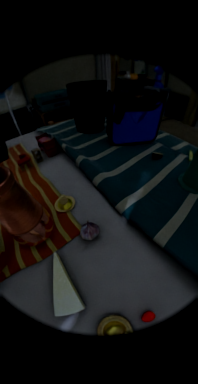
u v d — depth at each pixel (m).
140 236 0.381
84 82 0.785
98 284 0.302
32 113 1.914
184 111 2.350
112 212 0.442
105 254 0.351
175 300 0.262
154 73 2.386
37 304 0.269
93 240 0.380
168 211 0.429
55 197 0.494
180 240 0.355
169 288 0.283
